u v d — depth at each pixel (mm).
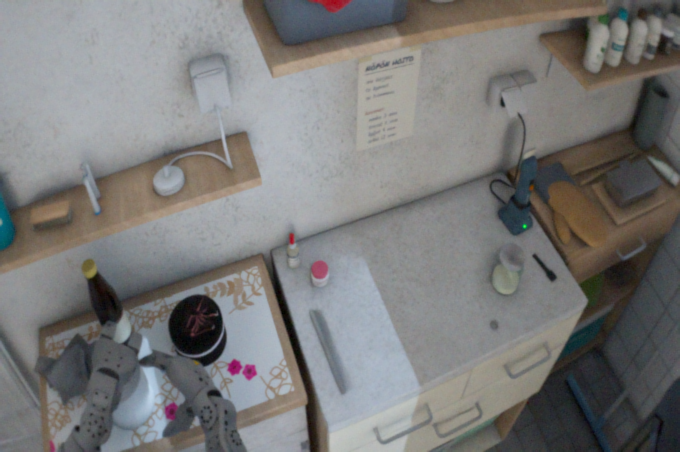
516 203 1251
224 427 802
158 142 942
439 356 1075
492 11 819
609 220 1304
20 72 736
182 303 1058
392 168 1237
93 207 865
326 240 1264
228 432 797
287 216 1201
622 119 1512
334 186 1200
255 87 954
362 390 1031
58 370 1008
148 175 934
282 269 1212
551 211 1322
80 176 913
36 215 838
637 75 1068
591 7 863
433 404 1129
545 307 1143
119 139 902
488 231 1281
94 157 902
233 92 942
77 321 1117
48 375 994
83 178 834
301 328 1118
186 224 1096
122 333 1036
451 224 1295
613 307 1881
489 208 1328
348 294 1171
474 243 1258
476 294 1168
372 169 1213
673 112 1398
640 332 1760
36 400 1157
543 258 1228
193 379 848
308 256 1235
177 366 857
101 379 765
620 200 1290
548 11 833
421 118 1170
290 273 1206
